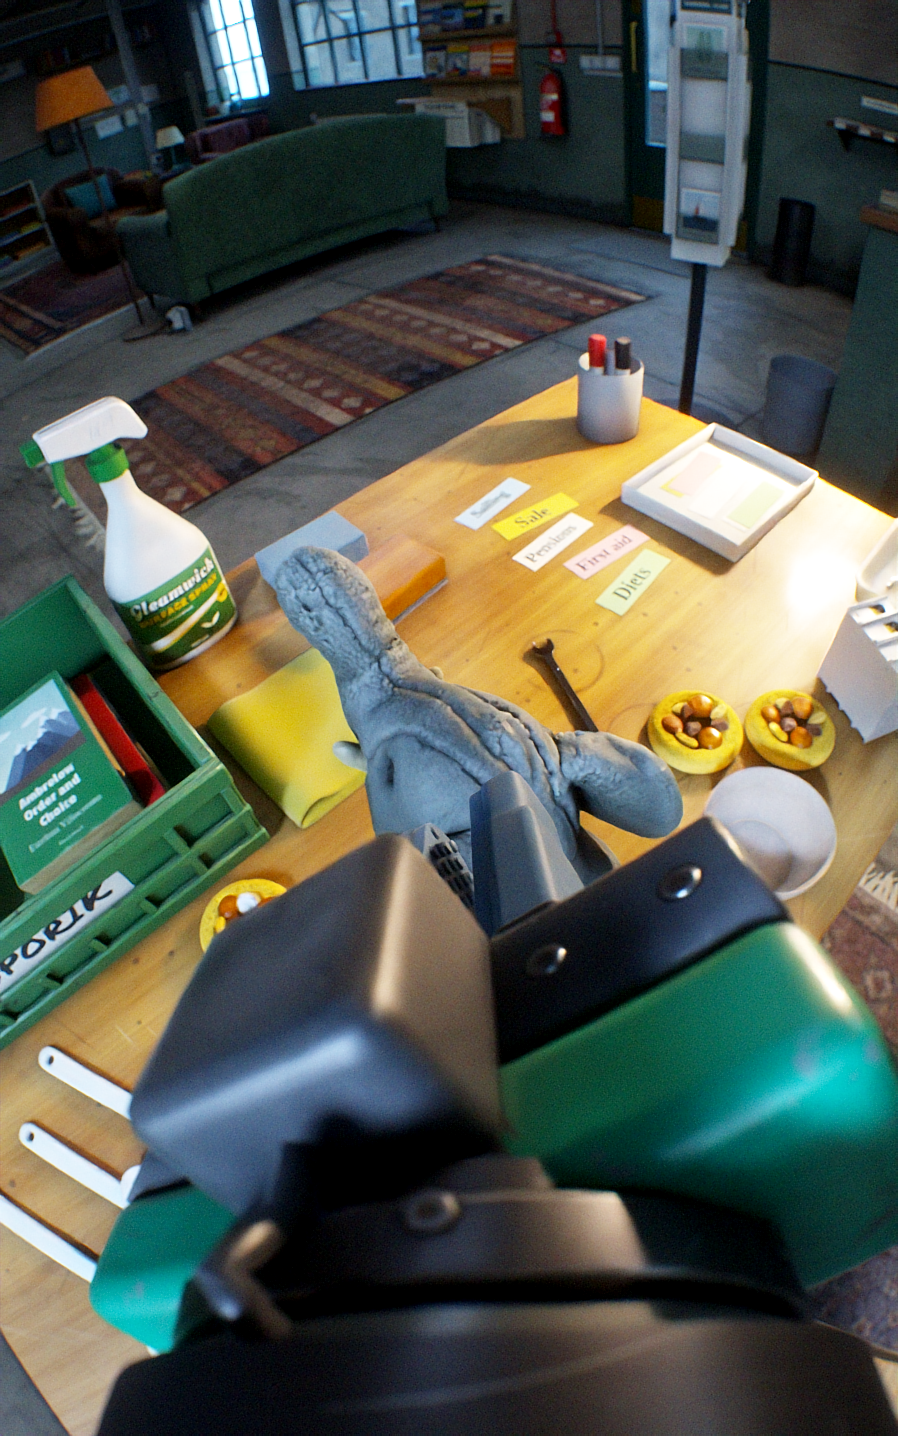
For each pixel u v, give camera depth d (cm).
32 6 396.0
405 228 404.2
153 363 302.5
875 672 48.5
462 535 72.8
